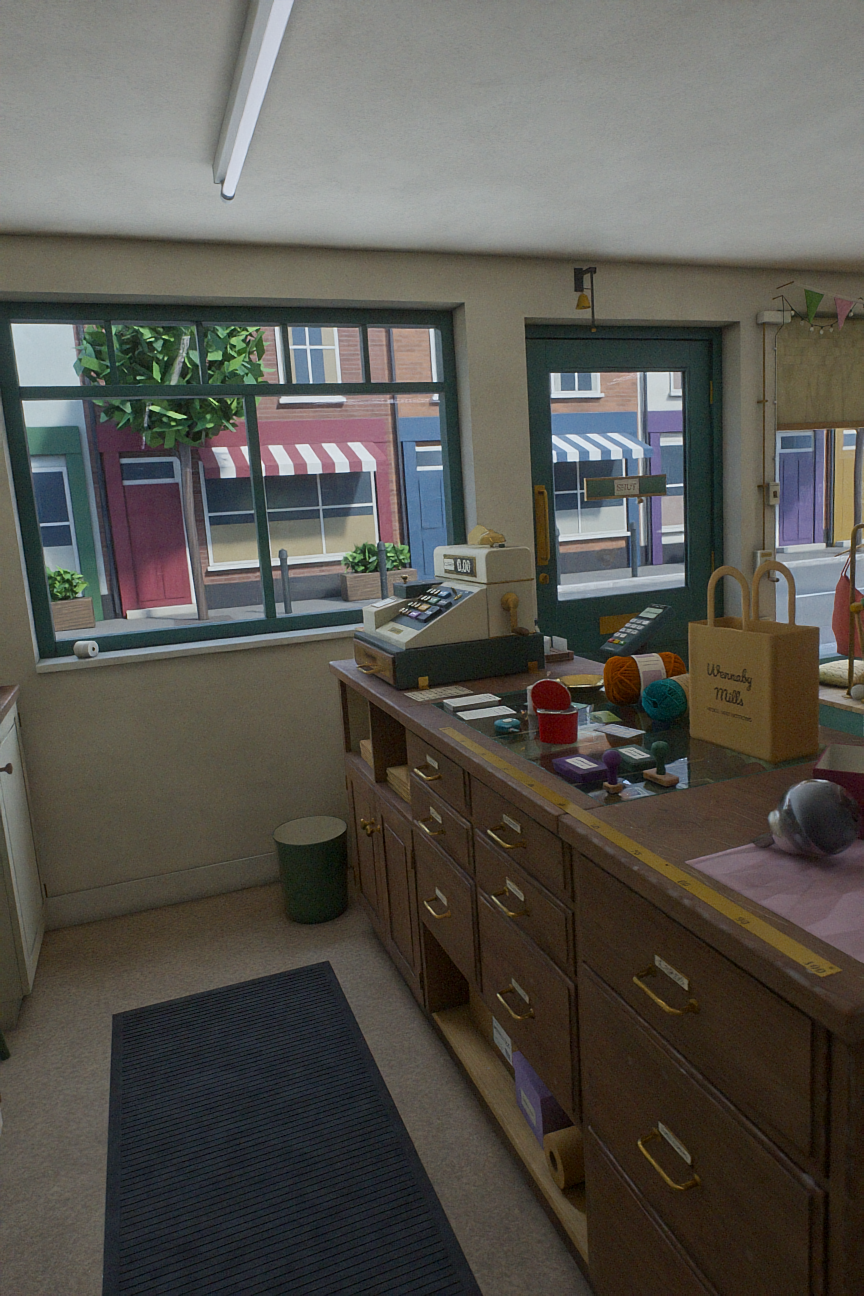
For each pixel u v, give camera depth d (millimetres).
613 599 3671
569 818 1196
